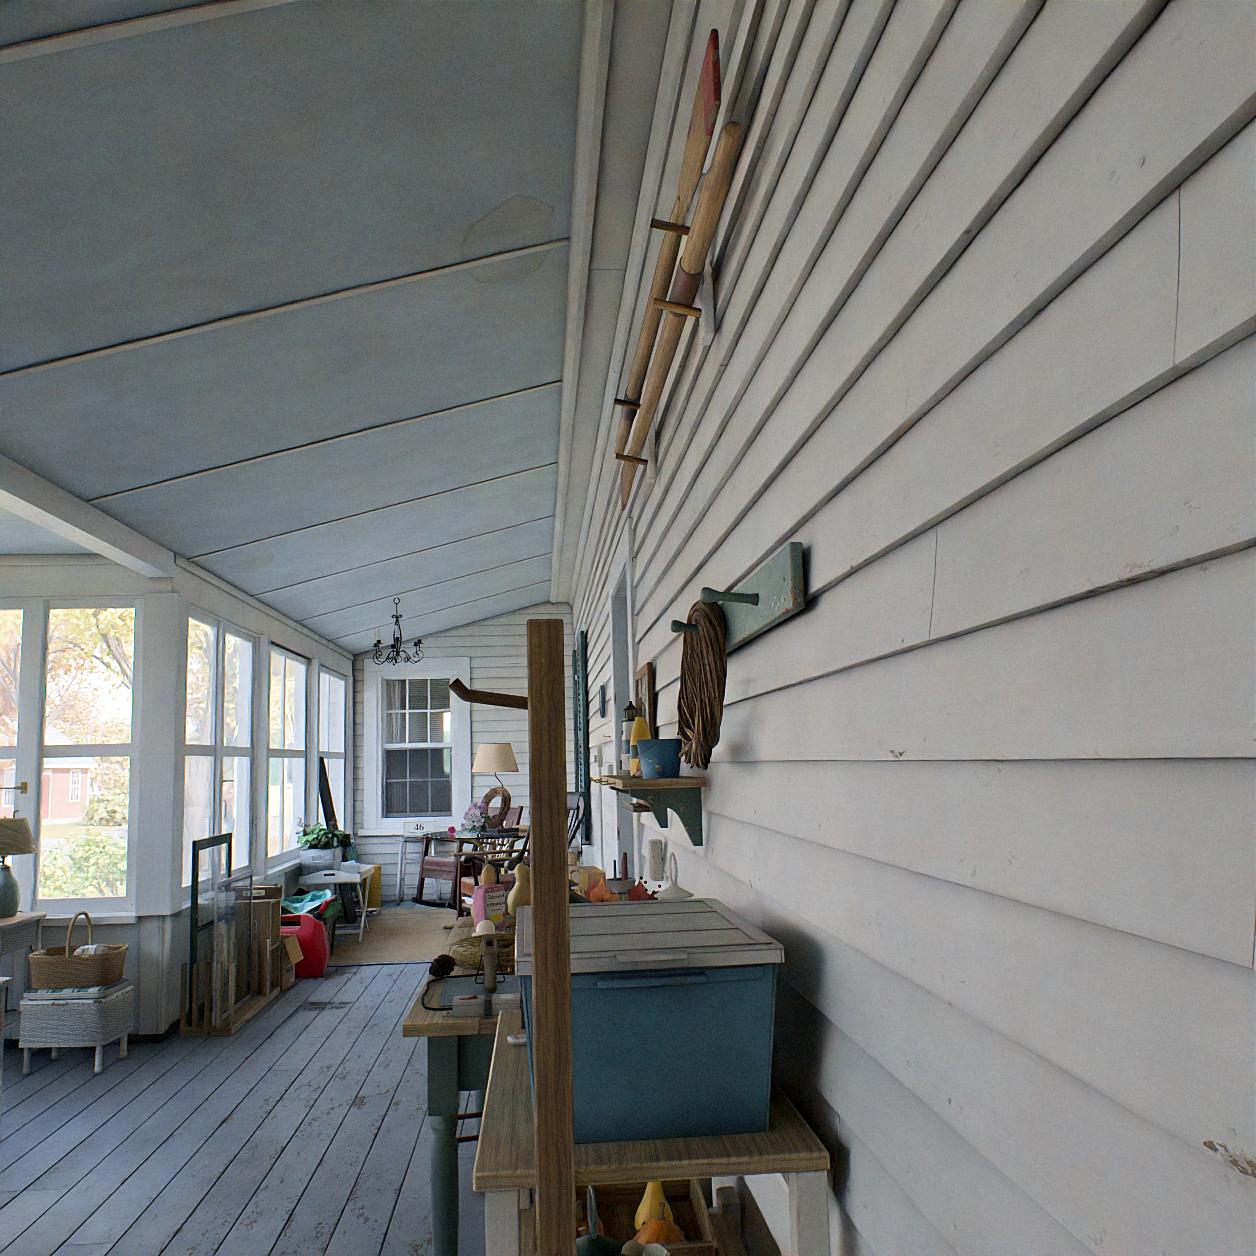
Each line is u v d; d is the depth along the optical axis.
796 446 1.454
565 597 10.183
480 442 4.921
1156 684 0.614
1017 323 0.784
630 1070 1.310
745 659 1.863
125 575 5.199
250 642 6.758
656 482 3.216
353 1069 4.422
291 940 6.159
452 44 2.225
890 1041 1.095
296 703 8.063
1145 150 0.611
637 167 2.822
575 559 8.286
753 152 1.677
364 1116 3.820
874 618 1.132
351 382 3.814
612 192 2.944
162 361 3.235
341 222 2.770
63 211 2.388
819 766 1.393
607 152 2.748
